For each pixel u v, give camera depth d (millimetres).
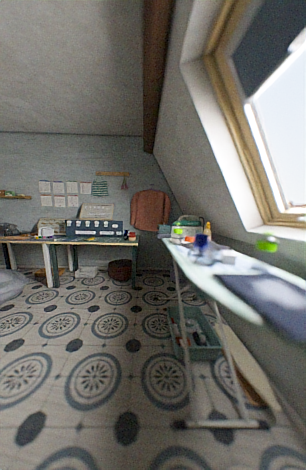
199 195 1335
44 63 1040
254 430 643
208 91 759
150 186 2135
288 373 700
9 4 746
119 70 1078
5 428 632
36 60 1020
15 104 1448
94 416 675
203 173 1069
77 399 735
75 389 776
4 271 1588
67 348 1008
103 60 1010
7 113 1586
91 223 1984
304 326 284
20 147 1996
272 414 696
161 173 2097
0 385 787
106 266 2409
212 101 770
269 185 792
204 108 776
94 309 1419
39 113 1574
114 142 1998
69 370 869
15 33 868
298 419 642
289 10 436
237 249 1108
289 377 695
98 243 1639
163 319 1307
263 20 497
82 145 2001
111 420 664
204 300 1611
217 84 736
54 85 1220
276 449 592
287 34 466
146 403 726
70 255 2262
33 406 705
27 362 909
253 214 909
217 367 905
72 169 2068
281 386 732
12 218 2213
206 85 753
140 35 863
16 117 1650
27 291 1709
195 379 837
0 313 1335
